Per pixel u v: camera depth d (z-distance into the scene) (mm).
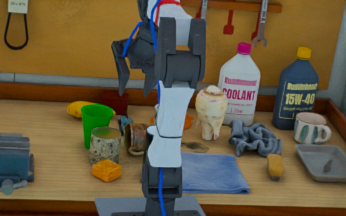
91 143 2184
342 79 2662
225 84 2470
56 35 2451
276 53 2577
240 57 2457
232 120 2404
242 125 2431
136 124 2264
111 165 2140
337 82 2664
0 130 2314
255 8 2484
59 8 2420
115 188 2096
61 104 2519
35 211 2104
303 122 2431
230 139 2395
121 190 2093
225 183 2174
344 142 2507
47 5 2412
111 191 2089
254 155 2357
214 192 2130
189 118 2515
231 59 2470
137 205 1955
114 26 2466
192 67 1709
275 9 2495
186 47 2526
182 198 2009
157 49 1731
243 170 2266
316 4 2532
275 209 2206
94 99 2545
